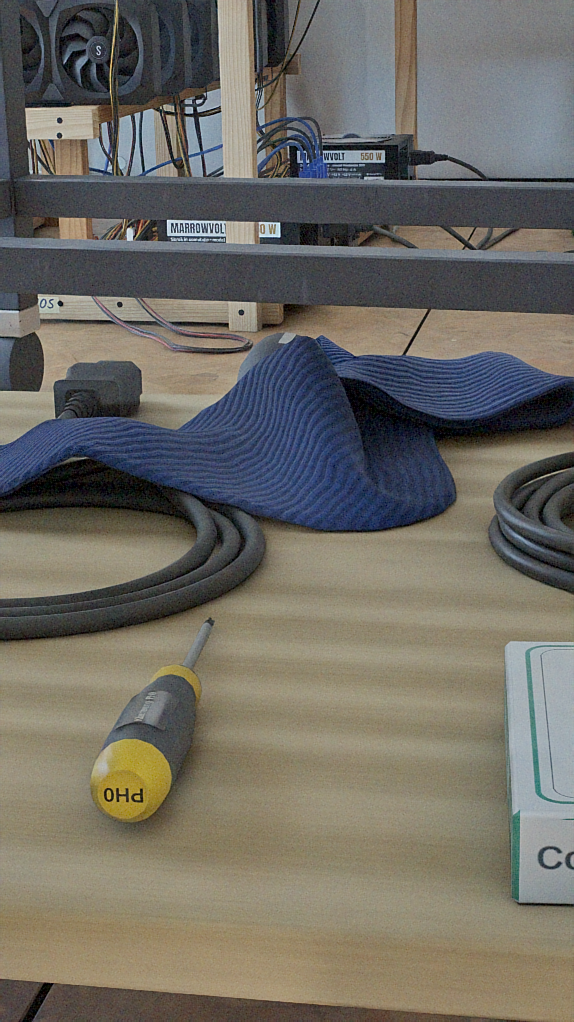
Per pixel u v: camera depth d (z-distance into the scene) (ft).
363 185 4.868
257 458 2.196
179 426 2.537
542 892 1.245
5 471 2.153
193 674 1.566
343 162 8.612
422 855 1.325
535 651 1.507
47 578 1.934
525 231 8.445
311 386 2.190
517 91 10.013
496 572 1.915
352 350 6.064
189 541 2.043
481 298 3.699
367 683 1.637
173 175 9.591
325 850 1.337
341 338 6.253
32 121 6.430
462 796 1.415
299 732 1.538
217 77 7.387
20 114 5.214
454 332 6.300
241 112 6.177
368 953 1.224
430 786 1.433
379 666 1.674
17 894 1.286
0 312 5.320
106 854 1.339
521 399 2.425
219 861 1.325
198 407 2.639
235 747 1.513
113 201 5.115
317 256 3.787
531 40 9.920
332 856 1.327
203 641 1.705
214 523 2.025
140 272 3.929
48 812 1.407
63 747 1.522
